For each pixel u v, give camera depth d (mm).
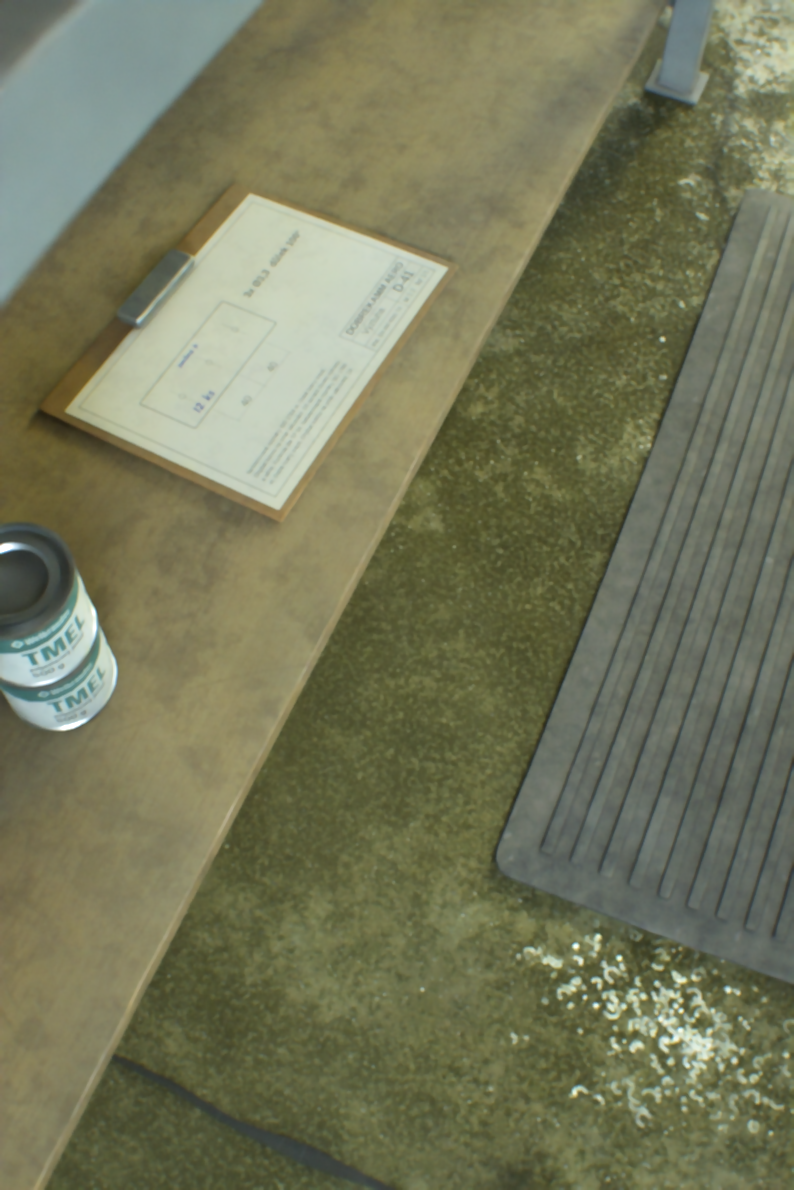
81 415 1006
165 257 1079
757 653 1105
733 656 1103
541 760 1050
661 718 1068
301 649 912
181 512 967
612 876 1001
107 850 832
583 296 1316
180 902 817
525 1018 947
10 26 201
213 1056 926
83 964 793
